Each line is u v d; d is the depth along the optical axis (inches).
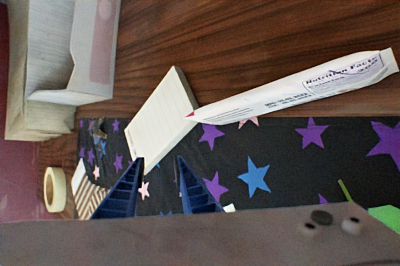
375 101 5.98
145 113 12.13
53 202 20.96
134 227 2.45
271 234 2.45
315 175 6.89
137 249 2.15
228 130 9.11
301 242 2.34
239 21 9.10
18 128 19.66
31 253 1.99
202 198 4.97
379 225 2.62
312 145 6.99
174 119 10.55
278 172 7.65
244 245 2.28
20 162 29.35
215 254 2.15
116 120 15.24
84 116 19.07
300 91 5.85
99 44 15.19
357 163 6.17
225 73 9.42
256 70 8.47
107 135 15.98
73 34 14.01
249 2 8.83
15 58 23.39
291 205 7.31
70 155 20.90
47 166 26.32
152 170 12.30
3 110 27.93
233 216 2.73
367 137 6.04
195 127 10.34
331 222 2.61
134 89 14.02
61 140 22.97
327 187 6.64
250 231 2.48
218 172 9.33
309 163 7.02
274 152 7.79
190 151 10.47
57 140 23.94
